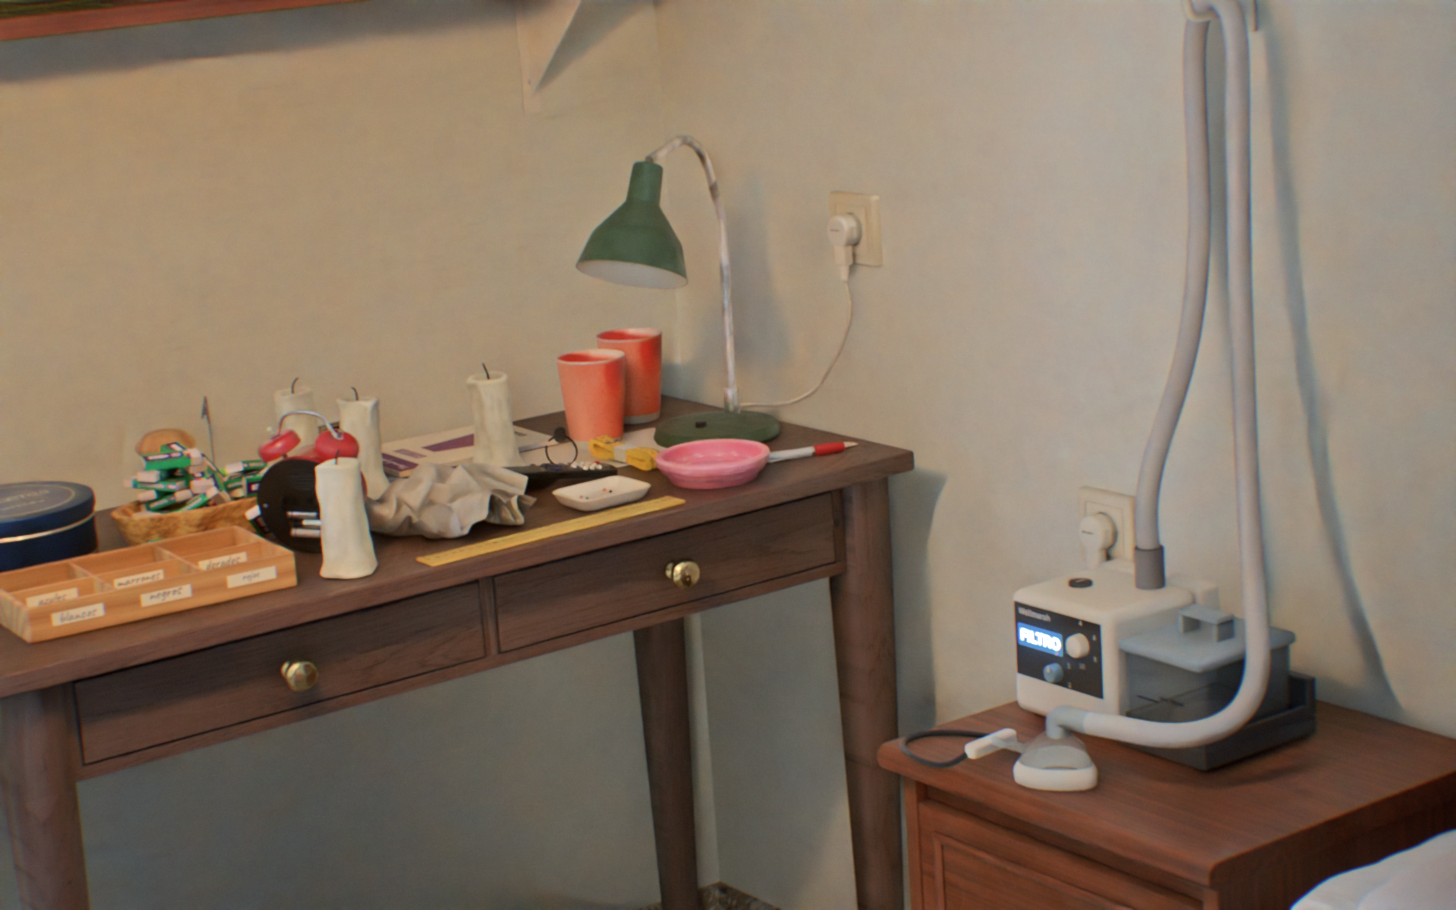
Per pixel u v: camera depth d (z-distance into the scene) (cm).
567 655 348.1
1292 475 268.5
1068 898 250.0
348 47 316.8
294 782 327.6
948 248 303.9
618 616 290.2
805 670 342.4
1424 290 250.6
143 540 284.9
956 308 304.8
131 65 301.6
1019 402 299.3
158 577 269.1
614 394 315.7
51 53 296.1
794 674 344.5
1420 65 245.9
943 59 298.3
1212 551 279.6
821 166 319.5
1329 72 254.6
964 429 307.9
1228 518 276.8
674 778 350.2
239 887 325.5
